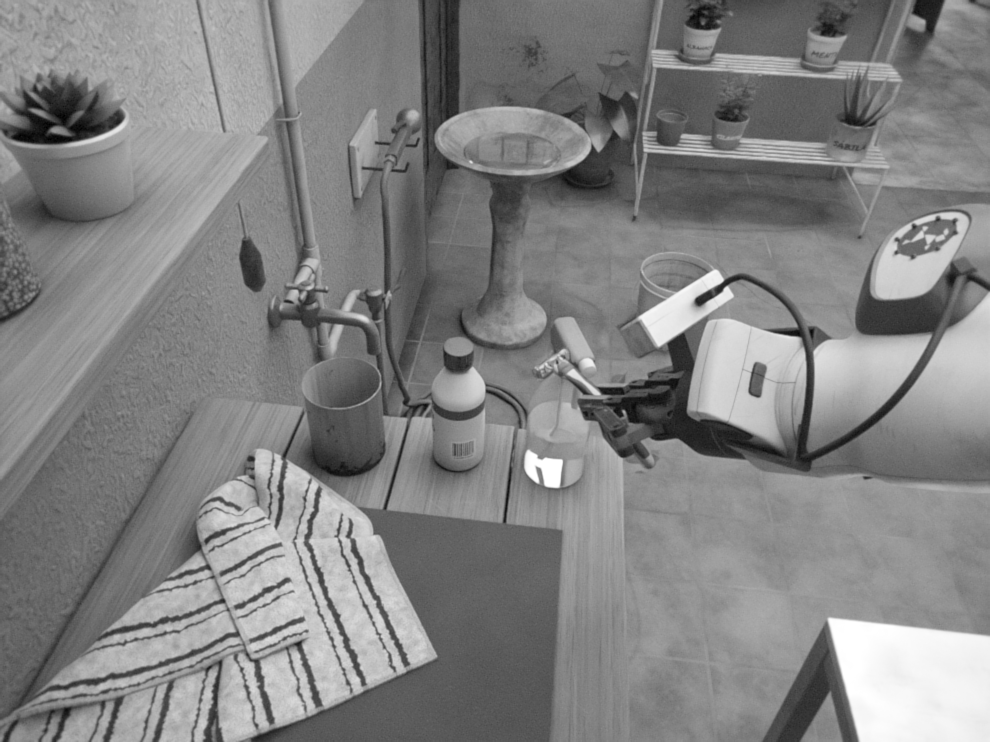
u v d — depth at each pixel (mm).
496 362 2435
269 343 1280
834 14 2787
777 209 3241
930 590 1854
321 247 1515
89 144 542
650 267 2515
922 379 421
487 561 831
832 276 2869
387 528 860
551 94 3031
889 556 1924
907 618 1795
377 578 804
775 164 3462
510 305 2463
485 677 733
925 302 439
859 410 444
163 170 648
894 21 3056
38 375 453
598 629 778
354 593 791
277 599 755
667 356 2485
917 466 428
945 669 834
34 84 542
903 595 1841
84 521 801
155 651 736
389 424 988
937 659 842
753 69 2904
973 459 404
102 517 833
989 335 416
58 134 553
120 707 700
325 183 1504
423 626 771
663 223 3125
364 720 699
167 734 681
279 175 1256
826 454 453
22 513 704
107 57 768
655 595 1815
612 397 641
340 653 742
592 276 2819
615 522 881
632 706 1614
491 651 753
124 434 860
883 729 783
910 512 2032
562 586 815
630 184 3371
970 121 3991
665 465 2127
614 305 2687
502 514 885
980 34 5059
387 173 1651
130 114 816
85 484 796
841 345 484
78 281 525
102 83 568
